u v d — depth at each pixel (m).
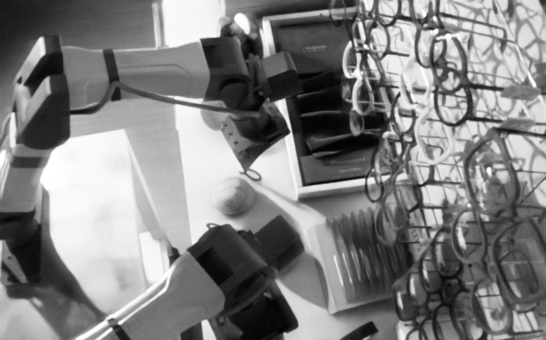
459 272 0.588
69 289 0.993
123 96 0.742
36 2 2.257
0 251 1.021
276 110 0.938
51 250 1.024
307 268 1.000
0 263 1.011
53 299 0.985
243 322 0.742
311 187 1.037
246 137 0.919
